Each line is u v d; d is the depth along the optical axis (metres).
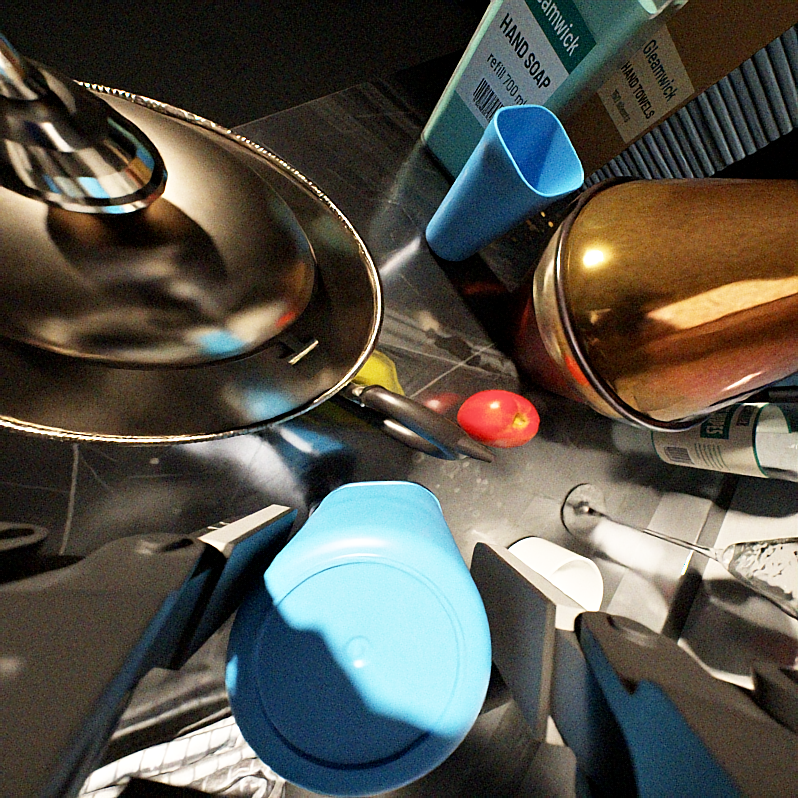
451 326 0.250
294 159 0.200
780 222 0.140
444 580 0.053
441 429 0.096
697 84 0.226
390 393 0.098
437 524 0.079
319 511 0.092
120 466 0.155
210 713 0.167
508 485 0.269
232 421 0.096
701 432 0.298
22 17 0.771
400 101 0.238
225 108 0.966
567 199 0.325
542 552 0.247
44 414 0.077
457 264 0.256
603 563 0.323
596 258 0.168
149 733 0.155
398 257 0.231
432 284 0.244
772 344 0.155
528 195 0.159
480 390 0.260
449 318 0.250
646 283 0.158
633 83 0.243
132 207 0.050
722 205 0.152
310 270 0.087
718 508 0.344
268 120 0.194
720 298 0.149
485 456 0.098
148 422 0.086
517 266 0.287
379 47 1.222
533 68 0.170
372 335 0.118
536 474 0.285
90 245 0.056
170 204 0.061
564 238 0.177
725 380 0.174
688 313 0.155
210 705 0.167
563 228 0.179
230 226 0.067
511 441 0.206
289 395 0.102
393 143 0.234
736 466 0.283
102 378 0.077
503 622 0.055
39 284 0.055
